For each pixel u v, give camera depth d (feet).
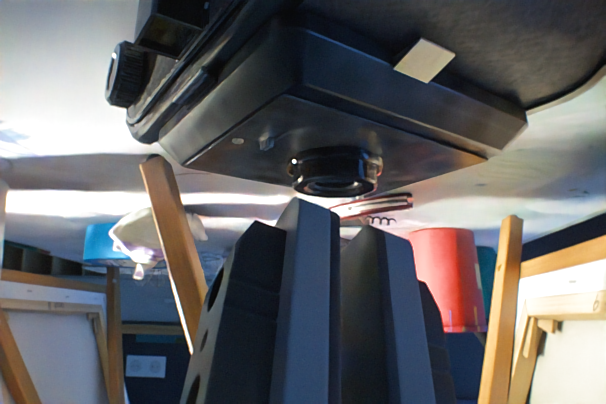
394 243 0.232
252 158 0.417
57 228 1.803
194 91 0.362
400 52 0.304
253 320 0.183
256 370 0.170
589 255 0.930
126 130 0.835
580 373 0.926
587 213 1.425
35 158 0.988
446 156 0.405
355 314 0.220
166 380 6.403
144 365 6.438
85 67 0.620
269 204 1.370
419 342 0.195
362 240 0.243
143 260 1.366
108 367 2.277
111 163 1.018
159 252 1.349
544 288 1.114
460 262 1.630
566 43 0.327
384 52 0.306
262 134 0.362
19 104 0.730
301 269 0.194
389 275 0.215
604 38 0.335
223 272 0.221
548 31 0.313
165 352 6.498
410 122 0.342
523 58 0.331
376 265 0.219
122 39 0.557
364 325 0.208
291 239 0.212
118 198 1.323
